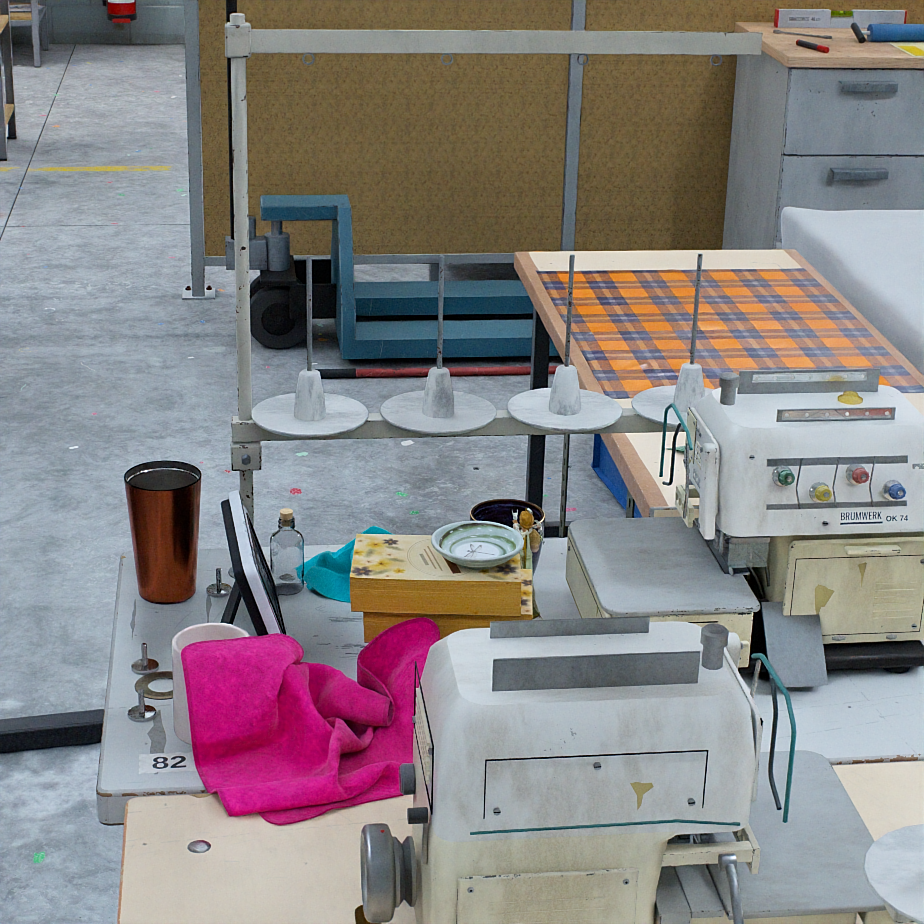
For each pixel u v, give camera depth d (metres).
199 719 1.814
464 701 1.404
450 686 1.433
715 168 5.764
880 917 1.476
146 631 2.092
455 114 5.600
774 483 1.951
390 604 1.917
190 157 5.542
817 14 5.490
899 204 5.270
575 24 5.528
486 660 1.461
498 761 1.396
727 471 1.952
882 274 3.372
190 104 5.481
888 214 3.773
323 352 5.279
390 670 1.939
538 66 5.574
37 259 6.057
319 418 2.157
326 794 1.755
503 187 5.705
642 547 2.083
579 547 2.079
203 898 1.626
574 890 1.425
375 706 1.859
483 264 6.124
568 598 2.195
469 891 1.412
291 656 1.848
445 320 5.573
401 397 2.230
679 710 1.412
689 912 1.452
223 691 1.821
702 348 3.043
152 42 9.707
